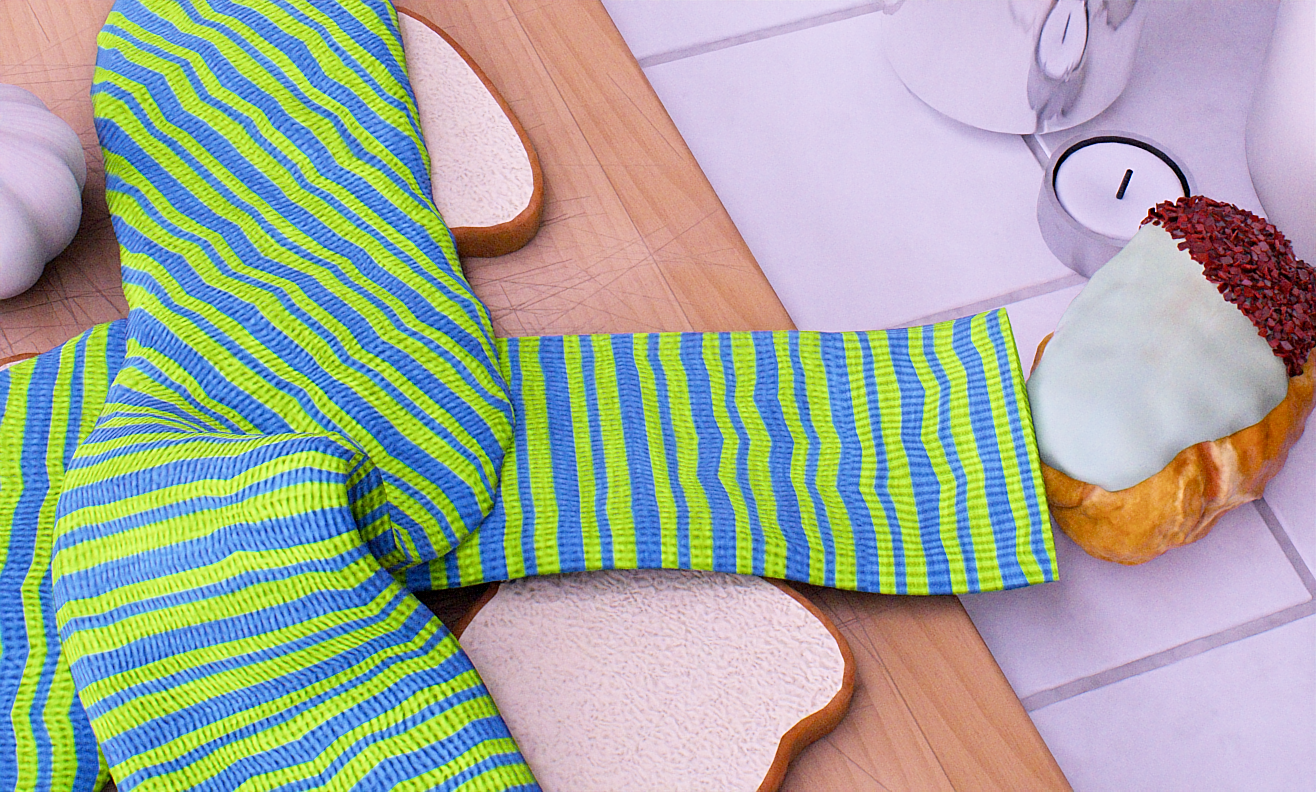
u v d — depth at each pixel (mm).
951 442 592
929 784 547
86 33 670
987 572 573
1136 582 608
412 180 624
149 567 521
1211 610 605
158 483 524
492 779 518
